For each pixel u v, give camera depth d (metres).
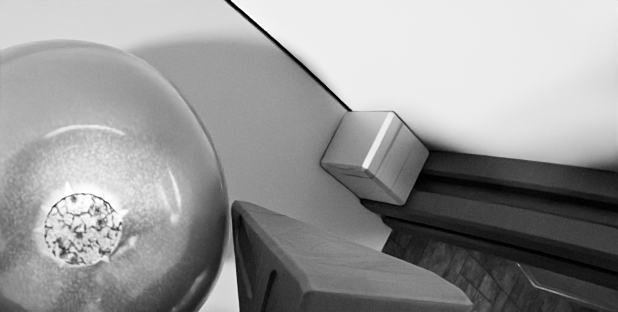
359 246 0.090
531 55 0.114
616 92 0.107
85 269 0.102
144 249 0.105
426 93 0.160
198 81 0.166
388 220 0.228
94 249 0.102
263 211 0.110
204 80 0.167
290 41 0.171
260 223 0.096
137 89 0.096
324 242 0.089
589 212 0.147
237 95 0.175
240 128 0.180
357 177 0.192
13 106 0.084
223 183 0.118
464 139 0.177
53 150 0.089
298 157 0.197
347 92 0.189
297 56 0.180
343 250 0.085
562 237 0.145
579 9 0.090
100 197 0.099
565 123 0.132
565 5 0.091
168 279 0.106
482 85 0.138
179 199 0.106
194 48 0.162
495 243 0.183
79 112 0.089
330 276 0.068
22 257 0.094
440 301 0.068
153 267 0.105
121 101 0.093
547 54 0.110
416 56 0.142
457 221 0.178
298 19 0.155
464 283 1.523
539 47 0.109
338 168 0.194
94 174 0.096
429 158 0.198
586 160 0.143
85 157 0.093
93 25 0.143
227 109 0.175
